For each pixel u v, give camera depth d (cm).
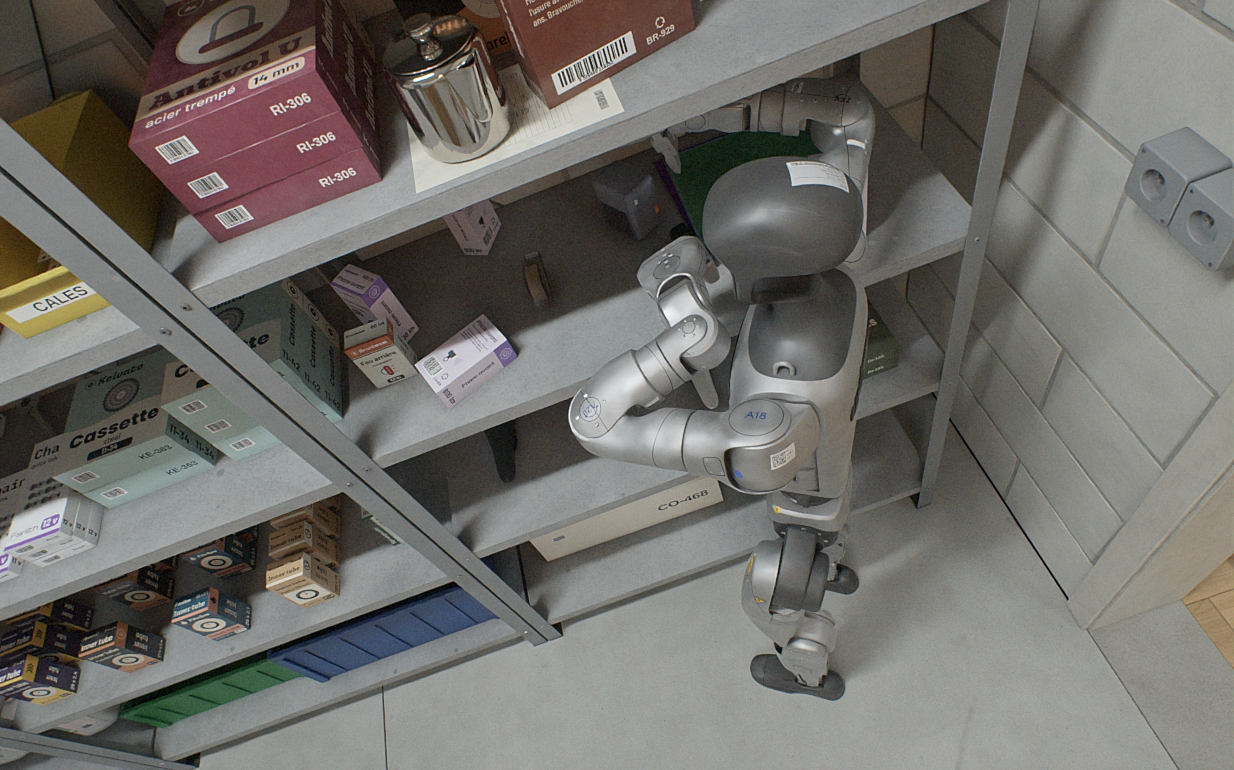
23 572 116.6
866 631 165.1
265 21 79.3
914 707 154.5
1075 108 101.6
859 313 78.3
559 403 152.8
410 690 184.3
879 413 180.7
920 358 137.3
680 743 162.0
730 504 177.3
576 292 117.4
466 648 173.9
